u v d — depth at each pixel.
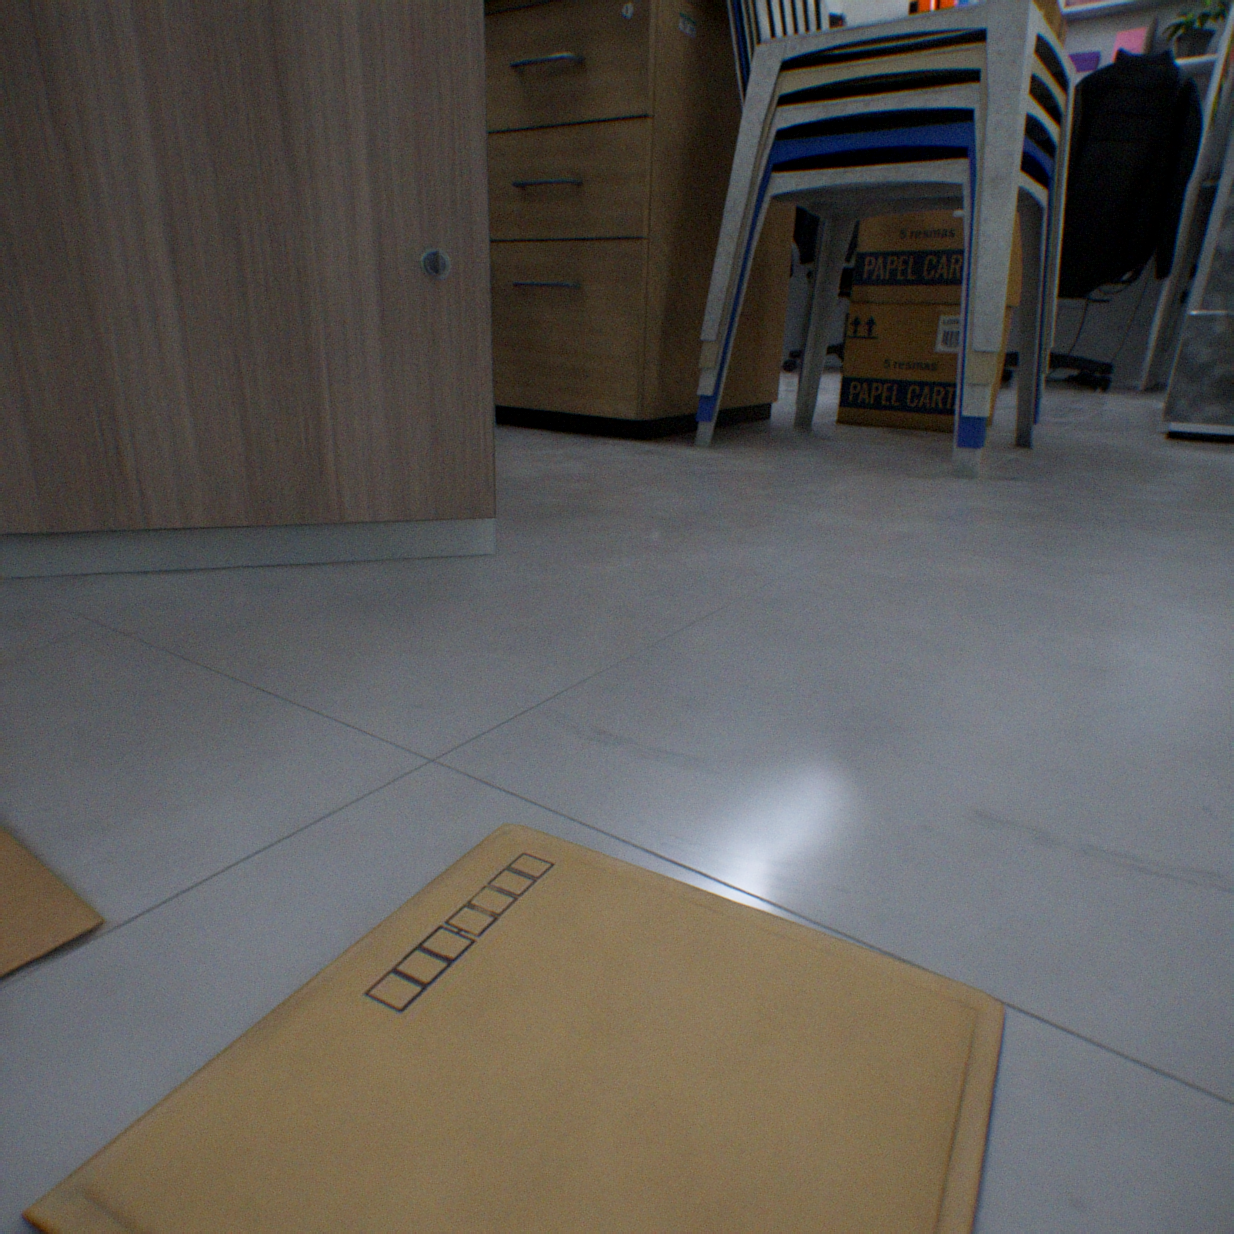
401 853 0.358
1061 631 0.651
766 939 0.305
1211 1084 0.264
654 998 0.277
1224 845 0.386
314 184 0.650
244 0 0.604
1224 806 0.418
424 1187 0.216
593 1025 0.265
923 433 1.843
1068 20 3.727
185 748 0.438
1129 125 2.881
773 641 0.610
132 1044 0.264
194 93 0.612
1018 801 0.414
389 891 0.335
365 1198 0.213
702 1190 0.218
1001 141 1.191
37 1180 0.225
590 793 0.407
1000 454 1.564
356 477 0.726
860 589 0.738
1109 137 2.895
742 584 0.741
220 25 0.605
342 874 0.344
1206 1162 0.240
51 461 0.655
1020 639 0.631
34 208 0.605
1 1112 0.243
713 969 0.290
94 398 0.651
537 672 0.544
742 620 0.651
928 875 0.356
